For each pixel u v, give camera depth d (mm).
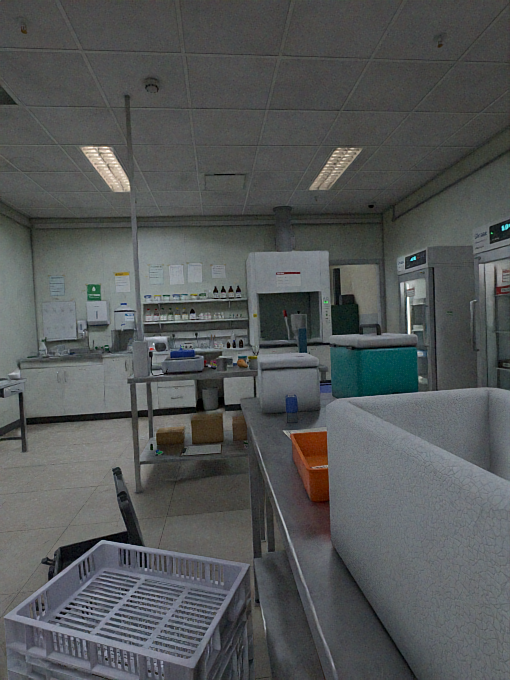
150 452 3024
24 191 4536
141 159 3824
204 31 2205
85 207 5208
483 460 553
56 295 5648
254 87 2745
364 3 2060
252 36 2260
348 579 467
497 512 230
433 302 3645
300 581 477
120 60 2410
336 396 1549
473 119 3327
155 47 2312
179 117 3092
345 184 4776
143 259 5770
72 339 5626
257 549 1633
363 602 428
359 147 3758
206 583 1299
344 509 481
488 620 242
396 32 2278
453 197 4335
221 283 5904
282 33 2247
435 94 2932
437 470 290
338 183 4739
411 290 3975
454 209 4327
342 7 2079
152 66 2478
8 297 4901
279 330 5943
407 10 2119
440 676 295
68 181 4296
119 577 1367
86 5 1993
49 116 2995
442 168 4408
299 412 1346
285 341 5262
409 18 2176
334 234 6074
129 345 5549
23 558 2053
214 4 2023
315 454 885
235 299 5718
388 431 375
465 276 3668
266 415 1324
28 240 5509
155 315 5699
